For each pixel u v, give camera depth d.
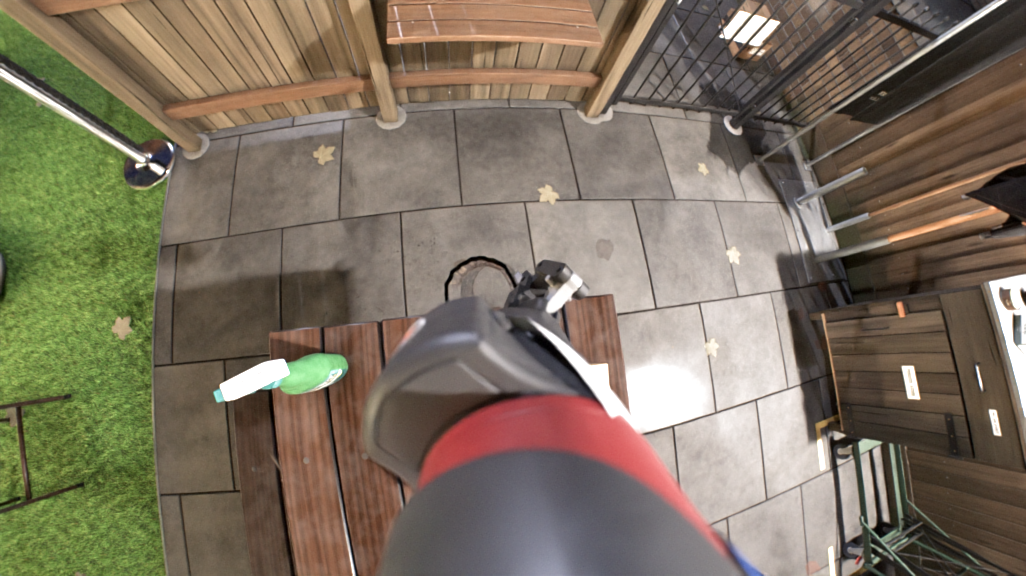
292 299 1.336
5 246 1.125
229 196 1.361
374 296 1.397
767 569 1.437
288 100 1.274
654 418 1.489
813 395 1.665
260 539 0.780
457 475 0.067
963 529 1.261
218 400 0.350
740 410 1.568
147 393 1.158
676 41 2.009
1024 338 0.855
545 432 0.078
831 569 1.492
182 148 1.356
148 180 1.273
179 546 1.063
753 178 1.870
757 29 1.187
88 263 1.195
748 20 1.132
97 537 1.008
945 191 1.288
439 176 1.536
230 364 1.242
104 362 1.130
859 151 1.681
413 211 1.489
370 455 0.102
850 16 1.066
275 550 0.781
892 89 1.229
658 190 1.715
